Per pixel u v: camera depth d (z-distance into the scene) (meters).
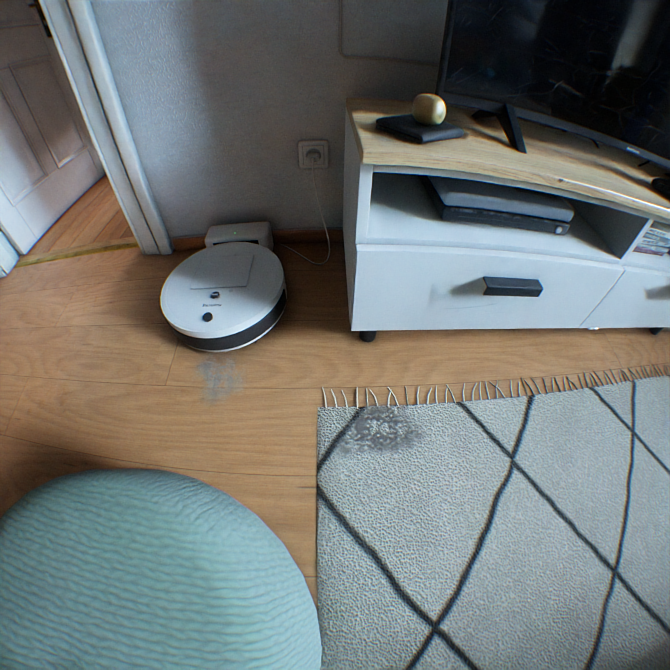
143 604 0.175
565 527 0.448
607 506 0.458
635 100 0.328
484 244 0.473
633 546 0.394
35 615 0.143
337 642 0.356
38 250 1.050
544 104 0.378
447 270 0.497
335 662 0.333
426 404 0.636
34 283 0.901
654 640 0.272
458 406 0.629
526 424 0.594
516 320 0.611
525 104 0.385
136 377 0.667
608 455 0.528
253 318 0.668
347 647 0.350
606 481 0.492
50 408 0.596
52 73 0.907
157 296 0.833
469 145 0.378
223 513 0.309
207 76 0.547
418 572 0.429
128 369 0.679
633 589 0.341
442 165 0.347
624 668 0.257
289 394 0.653
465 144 0.379
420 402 0.641
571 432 0.573
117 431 0.579
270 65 0.544
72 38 0.389
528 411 0.613
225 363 0.698
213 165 0.747
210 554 0.228
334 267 0.900
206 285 0.721
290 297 0.825
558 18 0.261
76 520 0.213
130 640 0.152
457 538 0.462
